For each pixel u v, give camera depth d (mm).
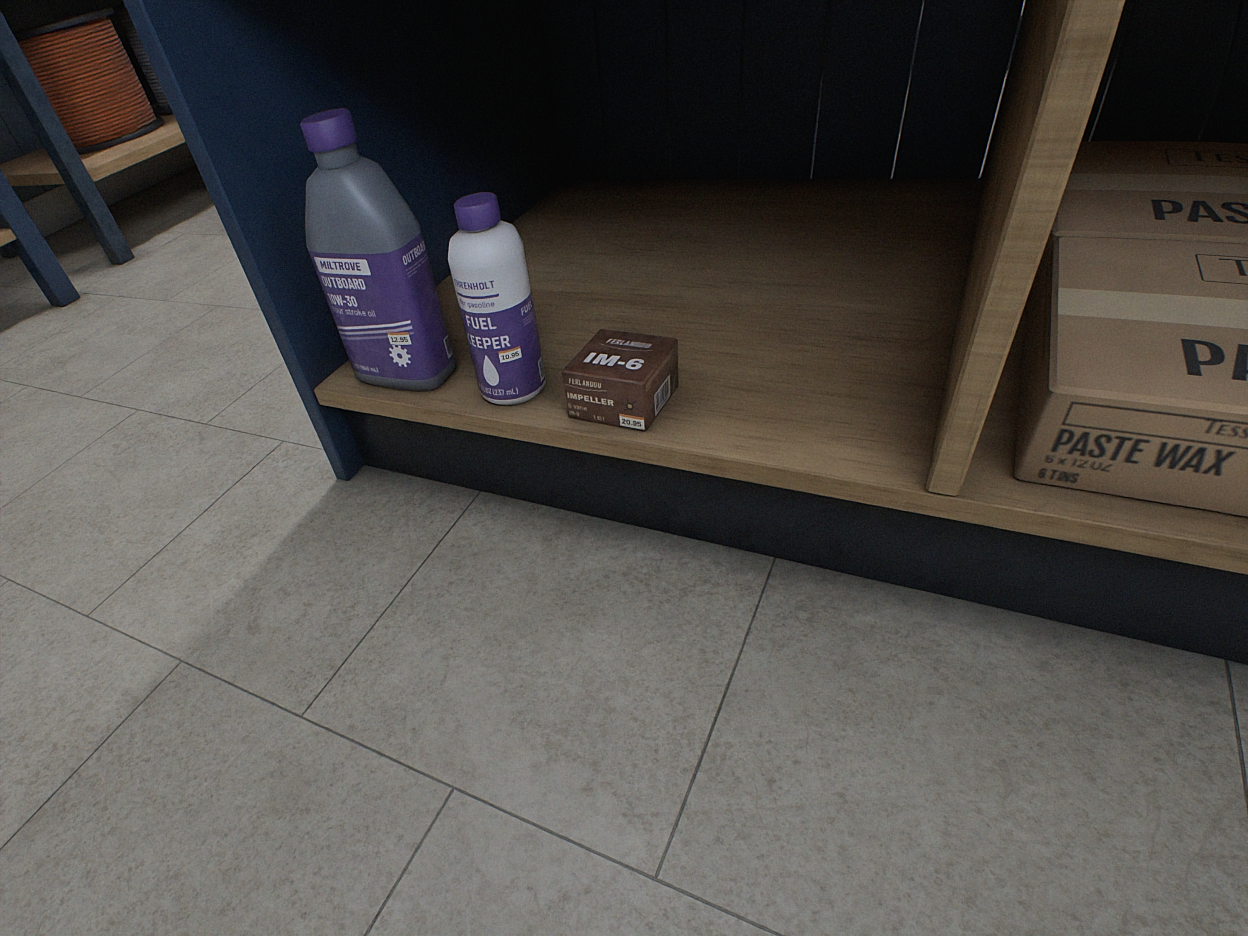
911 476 468
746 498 565
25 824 530
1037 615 508
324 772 520
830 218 788
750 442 523
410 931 428
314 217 568
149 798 529
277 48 579
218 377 1034
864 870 409
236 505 788
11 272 1653
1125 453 404
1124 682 463
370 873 458
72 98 1528
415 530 702
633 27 864
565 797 474
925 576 532
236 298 1258
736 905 407
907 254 696
